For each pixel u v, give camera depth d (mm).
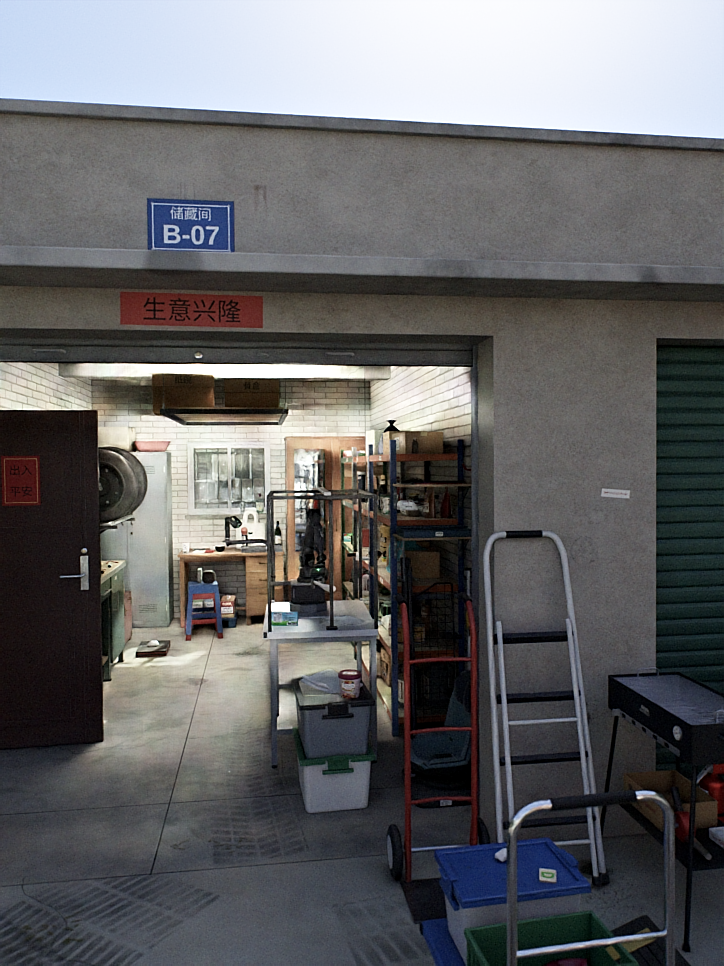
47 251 2618
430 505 4607
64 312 2936
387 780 3914
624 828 3324
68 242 2931
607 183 3233
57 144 2916
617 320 3256
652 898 2840
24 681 4392
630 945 2459
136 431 8053
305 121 3017
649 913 2746
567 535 3250
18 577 4371
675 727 2628
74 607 4430
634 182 3250
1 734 4377
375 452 5710
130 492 6548
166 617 7694
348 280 2859
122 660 6336
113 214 2952
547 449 3227
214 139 2998
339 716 3523
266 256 2724
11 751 4361
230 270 2709
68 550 4415
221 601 7636
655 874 3005
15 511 4359
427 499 4640
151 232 2969
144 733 4635
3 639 4365
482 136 3123
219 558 7683
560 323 3220
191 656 6497
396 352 3406
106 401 8001
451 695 3968
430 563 4827
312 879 2991
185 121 2961
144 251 2664
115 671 6043
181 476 8131
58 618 4415
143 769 4085
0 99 2854
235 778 3956
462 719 3929
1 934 2657
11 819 3518
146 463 7624
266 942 2599
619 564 3287
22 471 4358
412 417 6111
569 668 3268
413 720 4245
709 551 3536
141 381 8046
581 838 3297
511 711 3236
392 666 4527
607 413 3261
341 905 2813
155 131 2966
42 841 3309
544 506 3232
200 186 2995
